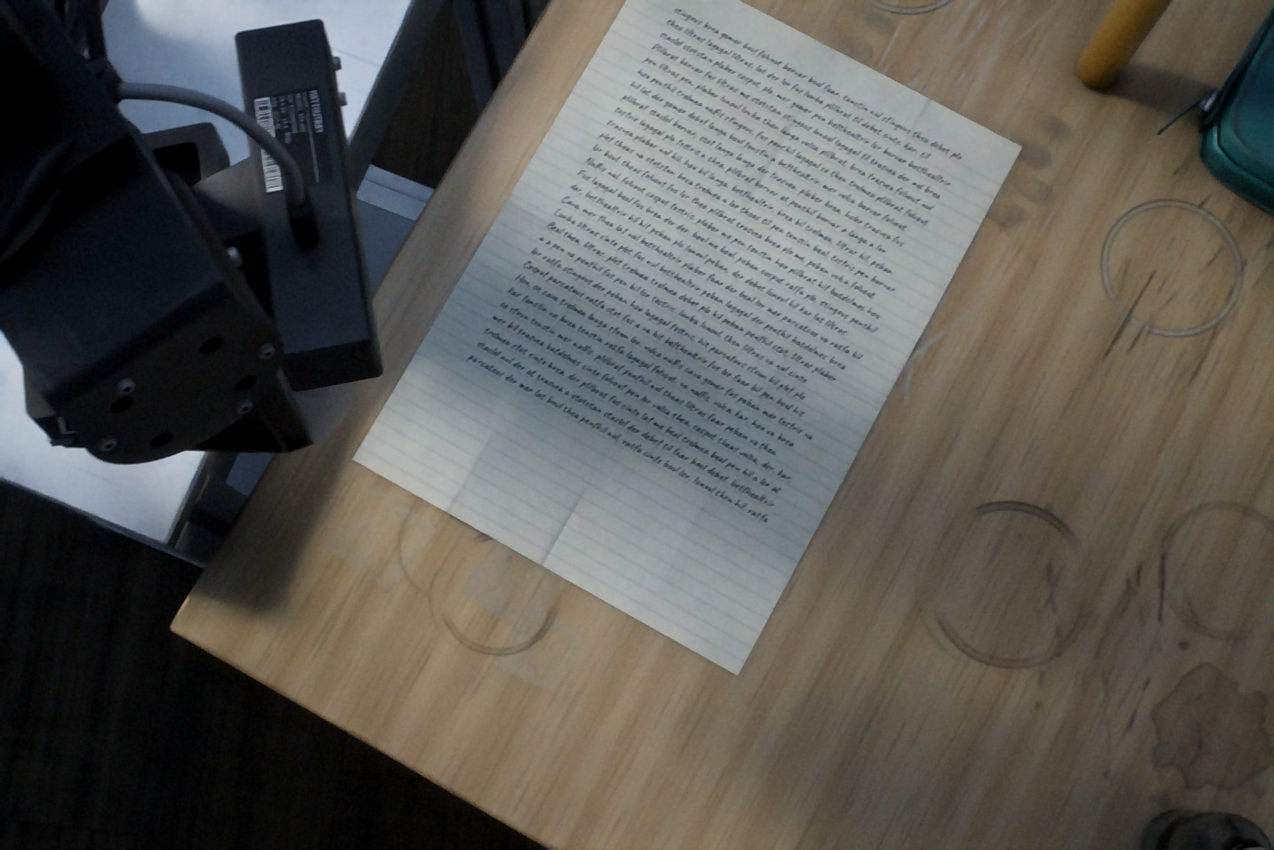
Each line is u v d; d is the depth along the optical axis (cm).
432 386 80.6
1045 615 78.6
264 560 79.1
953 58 83.9
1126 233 82.2
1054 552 79.1
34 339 43.0
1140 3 74.5
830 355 80.9
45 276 43.5
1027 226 82.2
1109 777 77.1
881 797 77.0
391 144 172.6
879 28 84.2
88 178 45.3
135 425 45.5
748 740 77.5
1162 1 73.8
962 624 78.5
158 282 43.2
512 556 79.1
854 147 82.9
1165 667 78.1
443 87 173.8
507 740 77.5
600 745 77.4
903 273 81.7
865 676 78.0
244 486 140.4
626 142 83.0
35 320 43.1
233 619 78.5
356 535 79.3
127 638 162.9
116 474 76.2
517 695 77.8
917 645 78.3
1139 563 79.0
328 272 52.1
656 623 78.4
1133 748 77.4
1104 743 77.4
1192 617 78.6
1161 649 78.3
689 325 81.2
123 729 161.2
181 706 161.6
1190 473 79.9
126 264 43.4
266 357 46.3
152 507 75.9
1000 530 79.3
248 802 159.9
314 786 160.1
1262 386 80.7
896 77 83.7
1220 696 77.8
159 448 47.2
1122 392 80.6
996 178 82.6
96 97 43.4
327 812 159.7
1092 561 79.1
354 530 79.3
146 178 44.2
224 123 79.4
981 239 82.1
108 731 161.1
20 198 42.2
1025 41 84.1
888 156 82.9
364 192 155.9
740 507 79.5
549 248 81.9
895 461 80.0
